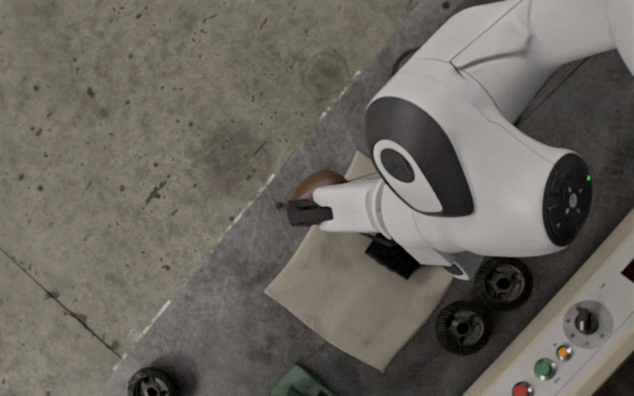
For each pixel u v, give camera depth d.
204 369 0.824
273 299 0.806
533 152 0.399
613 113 0.739
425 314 0.783
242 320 0.813
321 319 0.799
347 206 0.575
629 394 0.645
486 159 0.397
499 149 0.397
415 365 0.790
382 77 0.769
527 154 0.398
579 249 0.756
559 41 0.406
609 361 0.649
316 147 0.785
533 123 0.752
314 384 0.795
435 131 0.393
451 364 0.785
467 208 0.422
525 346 0.717
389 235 0.563
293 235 0.796
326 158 0.784
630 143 0.740
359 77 0.772
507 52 0.423
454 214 0.428
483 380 0.751
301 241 0.796
